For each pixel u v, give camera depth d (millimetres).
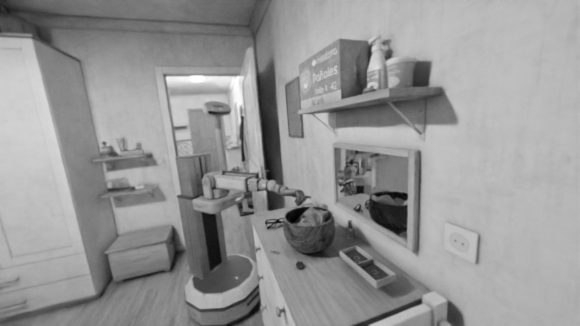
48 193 1713
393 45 729
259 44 2437
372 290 710
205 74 2497
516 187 471
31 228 1710
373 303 660
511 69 455
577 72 375
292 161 1855
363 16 845
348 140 1041
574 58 376
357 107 901
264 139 2788
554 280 433
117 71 2229
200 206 1586
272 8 1862
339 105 757
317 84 934
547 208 430
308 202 1623
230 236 2918
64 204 1747
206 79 4866
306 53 1352
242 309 1587
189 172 1625
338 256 903
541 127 424
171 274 2222
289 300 696
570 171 396
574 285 408
